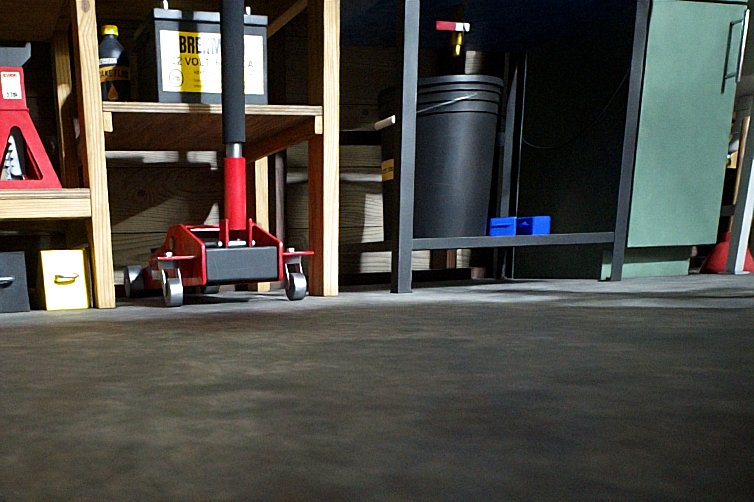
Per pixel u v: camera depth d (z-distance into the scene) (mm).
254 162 2088
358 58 2311
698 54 1916
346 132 2102
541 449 332
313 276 1796
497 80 1783
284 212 2263
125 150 2042
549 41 2170
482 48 2134
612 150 1999
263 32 1608
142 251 2252
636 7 1771
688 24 1887
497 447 338
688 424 367
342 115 2338
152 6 1960
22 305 1597
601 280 1951
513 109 2237
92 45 1484
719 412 390
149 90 1620
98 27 2076
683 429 357
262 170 2094
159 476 313
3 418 449
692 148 1977
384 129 1893
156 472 319
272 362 651
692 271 2414
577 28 1979
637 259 2104
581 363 575
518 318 982
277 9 1831
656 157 1950
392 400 458
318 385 523
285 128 1803
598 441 341
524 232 2090
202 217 2282
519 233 2107
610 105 1989
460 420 396
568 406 420
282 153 2220
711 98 1959
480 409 421
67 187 1953
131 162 2183
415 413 417
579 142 2103
